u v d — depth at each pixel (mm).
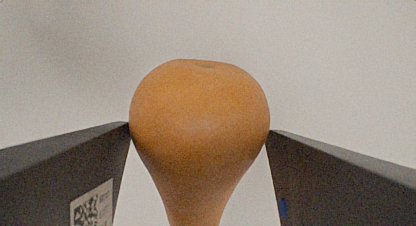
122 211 203
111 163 82
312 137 208
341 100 208
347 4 202
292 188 82
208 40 197
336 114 209
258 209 210
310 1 200
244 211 209
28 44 187
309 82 205
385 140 214
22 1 183
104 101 195
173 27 194
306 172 73
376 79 209
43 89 191
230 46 198
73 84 192
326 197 59
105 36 191
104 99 195
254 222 211
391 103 212
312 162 70
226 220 209
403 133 216
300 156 78
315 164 68
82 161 57
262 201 210
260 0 197
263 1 197
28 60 188
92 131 74
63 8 187
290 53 202
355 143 212
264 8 198
